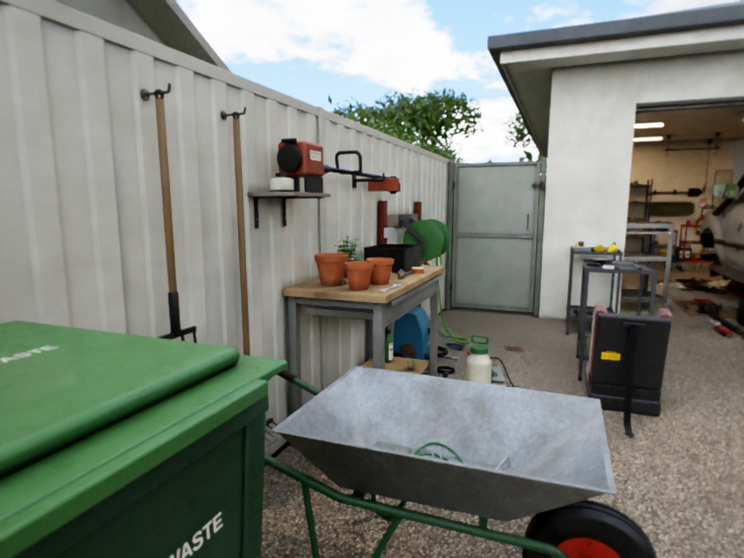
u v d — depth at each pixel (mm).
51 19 1299
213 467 703
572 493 1199
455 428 1800
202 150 1877
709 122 8588
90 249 1455
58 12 1314
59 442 520
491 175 5578
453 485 1347
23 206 1268
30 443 493
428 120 10717
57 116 1339
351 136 3133
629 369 2832
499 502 1336
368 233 3523
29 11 1245
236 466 757
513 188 5510
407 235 4014
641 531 1430
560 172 5275
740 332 4746
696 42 4283
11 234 1245
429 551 1804
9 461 472
